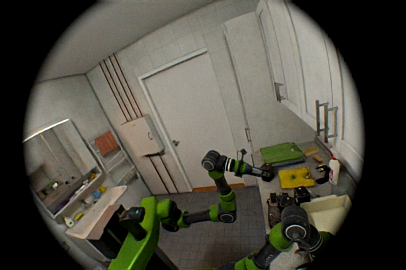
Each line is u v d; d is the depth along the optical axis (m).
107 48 1.603
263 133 1.436
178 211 0.952
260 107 1.334
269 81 1.219
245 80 1.262
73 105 1.854
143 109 2.142
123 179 2.286
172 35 1.615
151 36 1.666
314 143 1.313
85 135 1.952
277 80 1.064
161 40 1.665
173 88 1.988
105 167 2.072
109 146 2.175
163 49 1.709
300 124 1.311
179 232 1.991
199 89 1.916
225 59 1.614
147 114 2.164
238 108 1.827
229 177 2.445
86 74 2.092
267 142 1.468
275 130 1.395
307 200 0.778
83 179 1.799
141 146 2.296
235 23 1.081
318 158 1.085
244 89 1.298
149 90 2.079
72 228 1.427
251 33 1.088
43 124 1.460
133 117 2.245
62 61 1.336
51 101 1.579
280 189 1.017
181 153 2.450
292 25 0.529
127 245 0.656
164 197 2.796
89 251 1.447
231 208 0.737
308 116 0.651
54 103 1.613
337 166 0.803
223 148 2.226
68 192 1.585
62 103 1.713
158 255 0.902
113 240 0.641
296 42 0.556
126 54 1.829
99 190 1.973
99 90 2.167
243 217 1.876
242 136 1.980
